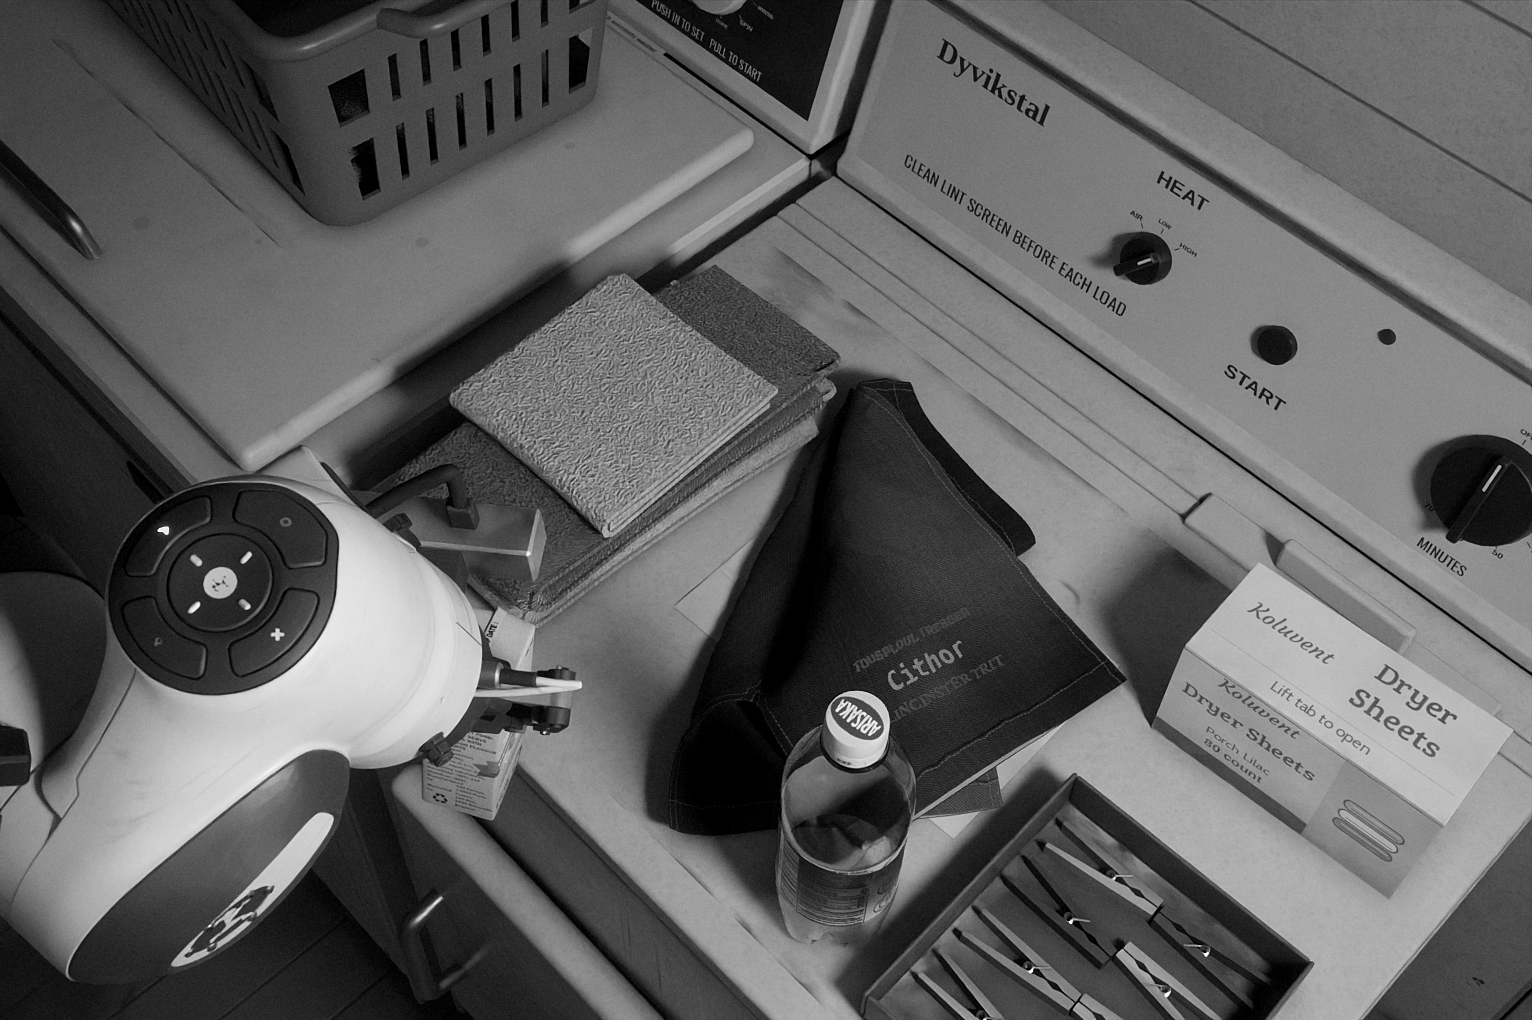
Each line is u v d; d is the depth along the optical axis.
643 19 1.489
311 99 1.186
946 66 1.295
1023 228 1.298
